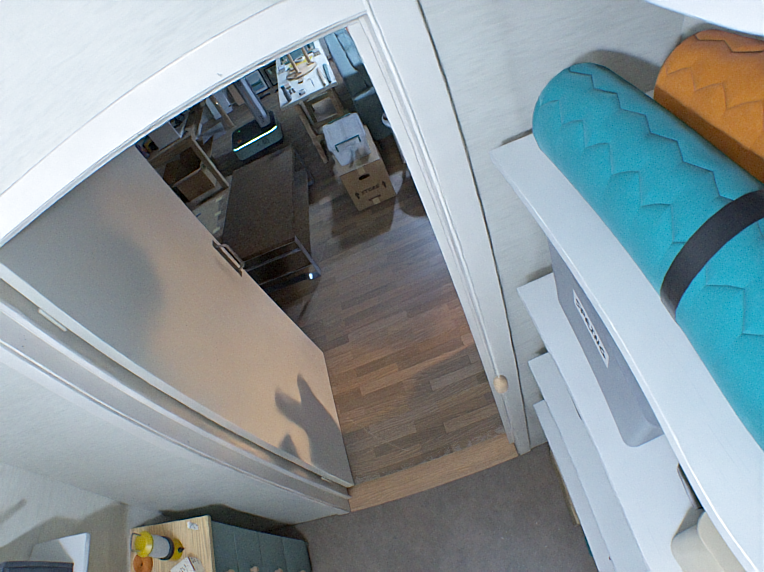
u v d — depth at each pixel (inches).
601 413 24.66
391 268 117.25
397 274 115.26
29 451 42.31
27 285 30.59
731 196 9.77
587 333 24.07
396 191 135.23
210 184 181.25
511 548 67.07
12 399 33.88
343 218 136.75
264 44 17.88
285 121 194.96
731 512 9.52
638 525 19.71
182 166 190.30
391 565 72.72
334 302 117.55
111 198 48.38
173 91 18.40
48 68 15.87
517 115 23.97
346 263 124.54
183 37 16.97
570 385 26.61
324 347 109.90
